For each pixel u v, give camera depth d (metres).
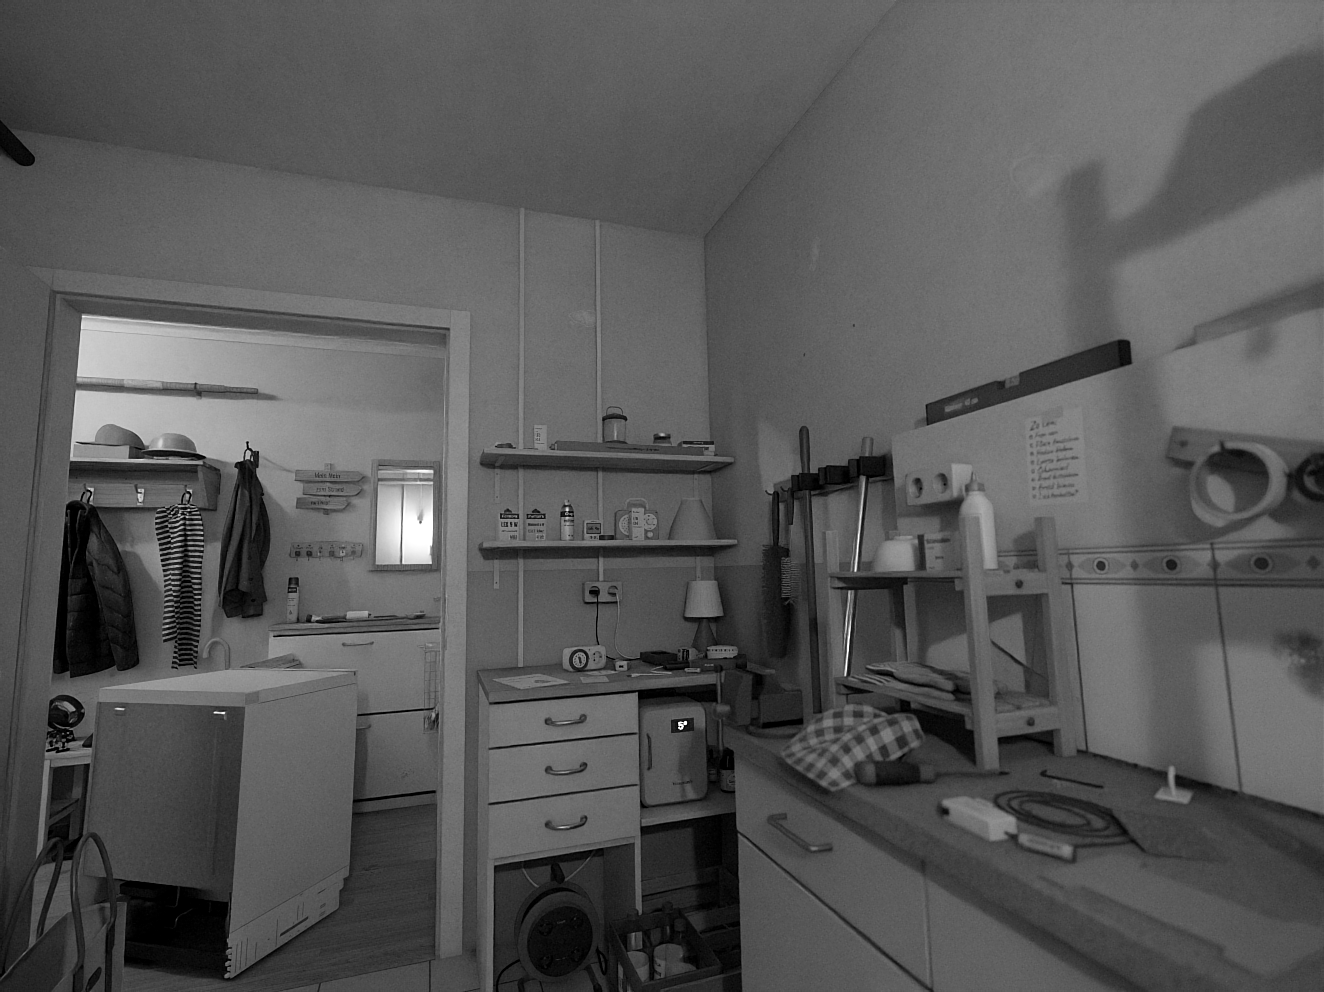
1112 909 0.555
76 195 1.971
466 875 2.102
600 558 2.351
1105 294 1.061
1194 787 0.846
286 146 2.043
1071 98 1.124
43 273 1.909
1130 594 0.943
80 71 1.725
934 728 1.179
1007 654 1.153
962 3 1.364
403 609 3.678
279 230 2.144
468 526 2.229
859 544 1.519
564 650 2.095
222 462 3.474
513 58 1.714
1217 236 0.910
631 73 1.775
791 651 1.959
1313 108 0.813
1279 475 0.753
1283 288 0.838
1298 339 0.772
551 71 1.761
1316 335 0.757
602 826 1.829
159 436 3.193
